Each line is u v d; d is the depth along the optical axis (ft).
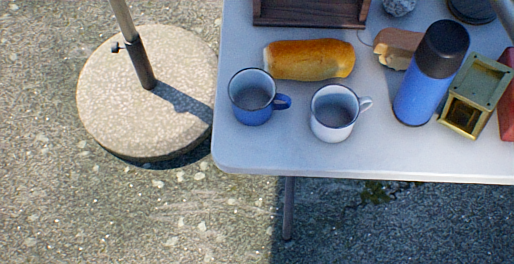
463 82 3.496
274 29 4.126
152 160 6.244
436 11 4.160
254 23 4.102
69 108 6.601
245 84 3.868
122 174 6.288
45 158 6.374
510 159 3.725
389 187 6.181
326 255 5.918
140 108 6.279
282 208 6.113
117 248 5.982
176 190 6.209
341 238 5.982
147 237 6.021
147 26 6.751
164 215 6.107
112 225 6.075
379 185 6.191
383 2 4.114
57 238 6.033
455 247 5.926
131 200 6.175
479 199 6.114
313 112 3.596
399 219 6.047
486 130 3.804
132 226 6.068
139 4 7.123
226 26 4.143
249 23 4.149
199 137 6.246
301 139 3.802
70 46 6.912
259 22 4.098
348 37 4.091
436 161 3.728
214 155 3.775
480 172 3.695
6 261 5.951
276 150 3.776
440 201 6.113
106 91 6.373
